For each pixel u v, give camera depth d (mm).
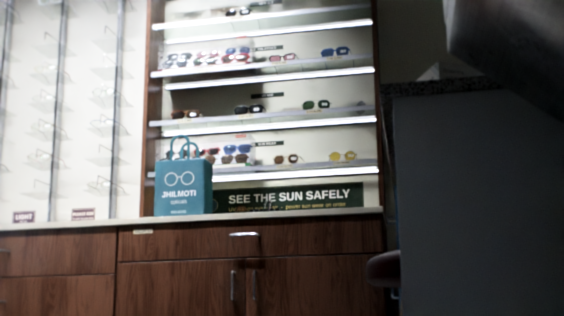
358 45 2981
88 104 3179
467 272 1045
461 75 1351
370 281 1353
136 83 3153
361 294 2357
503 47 835
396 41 2971
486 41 858
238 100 3037
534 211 1045
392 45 2970
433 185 1083
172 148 2666
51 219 3056
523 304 1020
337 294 2373
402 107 1120
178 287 2489
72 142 3153
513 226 1046
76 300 2556
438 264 1056
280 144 2954
